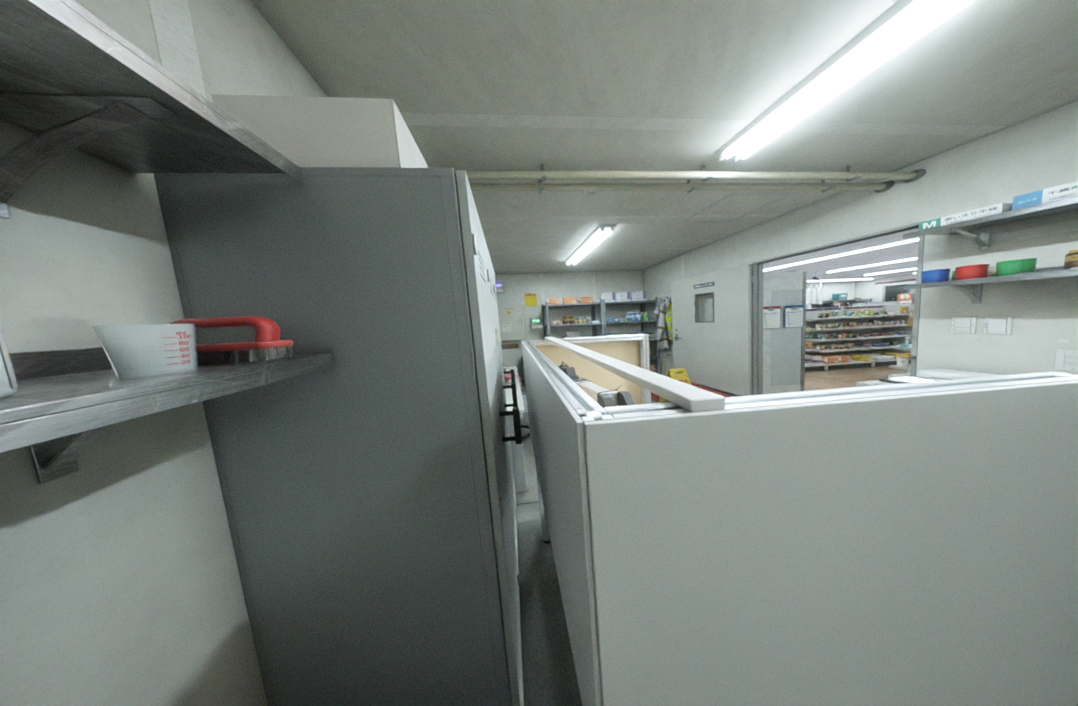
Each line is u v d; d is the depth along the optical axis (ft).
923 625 0.856
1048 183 3.454
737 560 0.765
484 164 3.961
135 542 1.093
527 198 5.129
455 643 1.632
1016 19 2.259
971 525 0.836
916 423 0.780
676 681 0.783
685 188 4.529
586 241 8.012
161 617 1.148
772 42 2.354
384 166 1.438
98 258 1.063
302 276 1.360
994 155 3.808
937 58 2.586
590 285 13.483
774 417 0.733
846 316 13.521
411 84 2.594
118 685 1.015
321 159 1.406
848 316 13.422
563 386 1.076
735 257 8.192
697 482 0.729
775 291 8.484
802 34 2.298
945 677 0.887
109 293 1.084
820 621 0.814
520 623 2.598
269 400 1.400
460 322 1.457
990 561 0.858
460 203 1.409
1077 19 2.283
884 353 14.291
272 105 1.362
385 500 1.508
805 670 0.826
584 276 13.411
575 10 2.037
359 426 1.456
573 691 2.255
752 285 7.707
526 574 3.315
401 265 1.400
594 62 2.459
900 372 12.077
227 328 1.349
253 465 1.422
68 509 0.940
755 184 4.605
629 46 2.329
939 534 0.827
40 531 0.882
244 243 1.321
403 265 1.401
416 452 1.500
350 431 1.454
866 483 0.783
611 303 12.259
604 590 0.732
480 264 1.796
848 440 0.763
